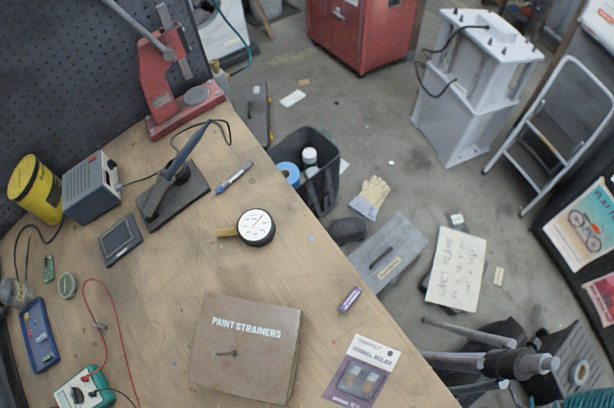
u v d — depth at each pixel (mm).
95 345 437
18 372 376
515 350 360
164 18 458
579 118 1125
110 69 529
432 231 1506
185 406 393
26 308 446
